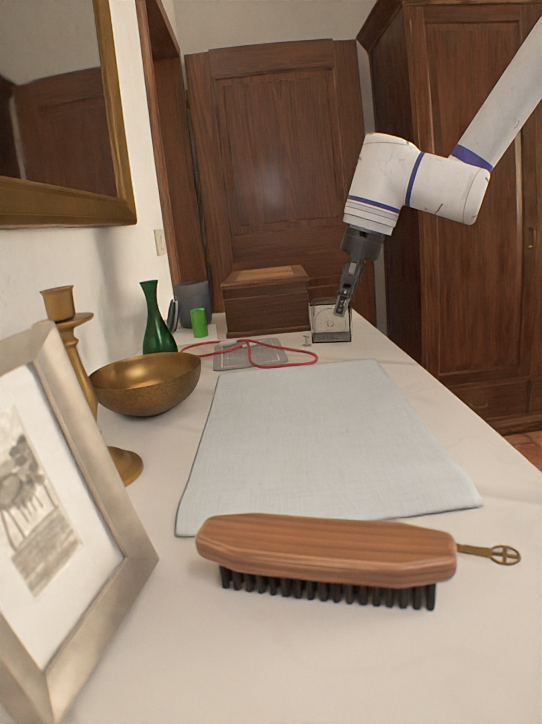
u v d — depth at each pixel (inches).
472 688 7.94
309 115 85.03
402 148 28.51
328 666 8.97
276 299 37.75
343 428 19.71
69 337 16.27
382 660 8.93
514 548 11.43
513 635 8.93
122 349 34.93
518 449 82.81
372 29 77.97
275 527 11.59
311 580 10.42
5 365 9.35
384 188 29.50
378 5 70.33
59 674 8.45
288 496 15.04
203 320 39.94
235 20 84.42
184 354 26.64
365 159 29.70
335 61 81.52
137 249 42.38
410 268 84.36
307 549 10.62
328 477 16.03
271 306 37.95
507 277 79.16
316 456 17.63
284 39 85.92
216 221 90.73
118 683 8.92
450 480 14.46
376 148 28.95
